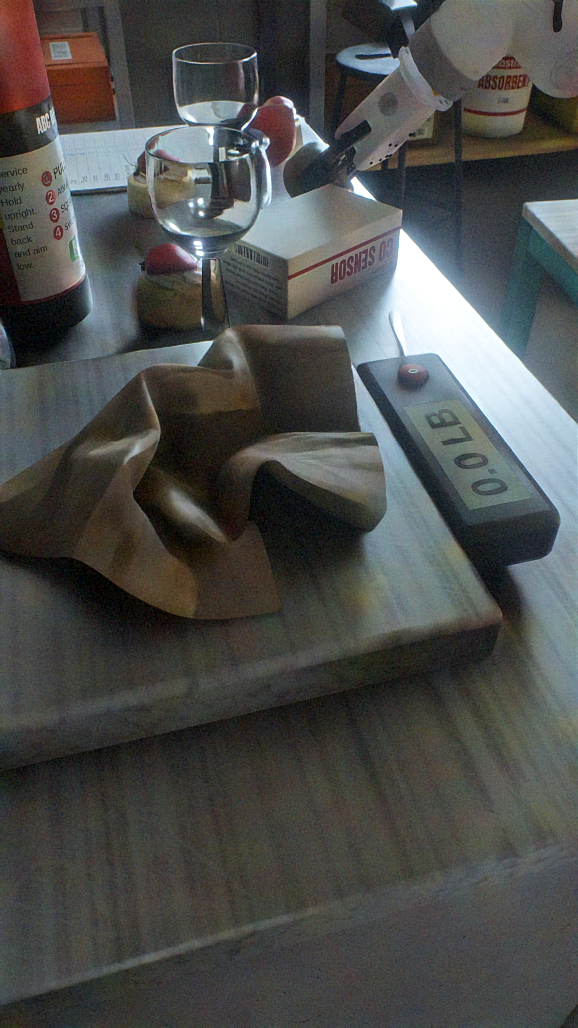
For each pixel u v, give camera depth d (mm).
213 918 344
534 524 464
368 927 410
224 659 388
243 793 387
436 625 405
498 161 3193
